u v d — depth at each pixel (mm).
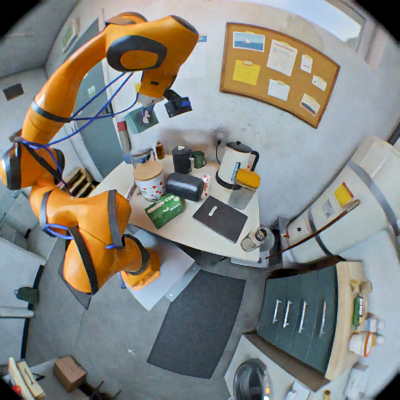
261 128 455
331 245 320
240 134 532
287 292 482
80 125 570
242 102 376
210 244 392
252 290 822
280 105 298
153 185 394
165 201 418
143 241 509
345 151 227
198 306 738
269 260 1006
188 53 75
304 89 160
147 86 135
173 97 183
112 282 761
